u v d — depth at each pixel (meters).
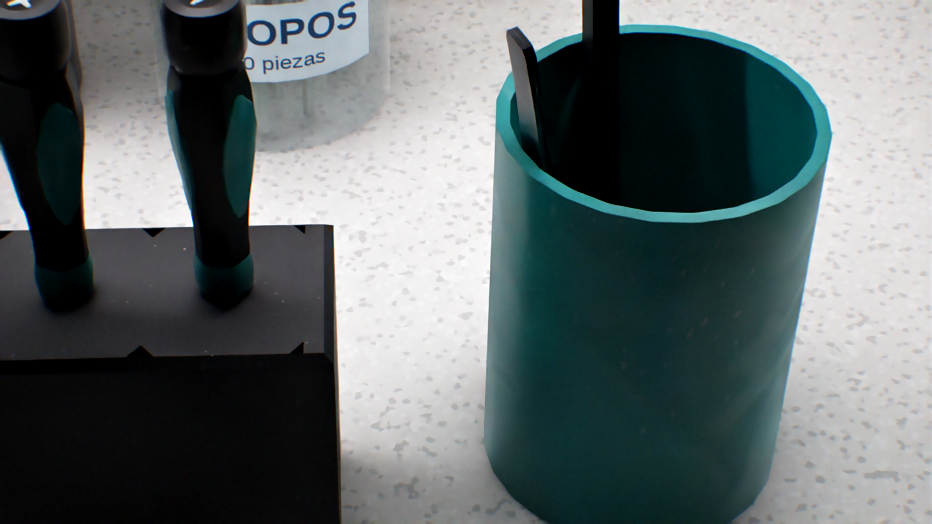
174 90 0.341
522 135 0.377
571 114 0.417
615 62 0.404
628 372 0.384
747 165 0.419
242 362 0.363
